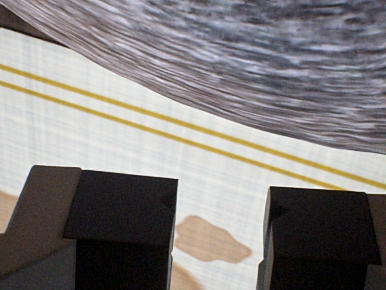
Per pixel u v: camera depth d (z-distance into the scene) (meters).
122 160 0.370
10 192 0.412
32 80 0.349
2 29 0.333
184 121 0.341
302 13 0.227
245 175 0.354
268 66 0.236
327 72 0.228
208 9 0.237
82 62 0.334
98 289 0.099
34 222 0.099
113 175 0.109
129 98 0.340
